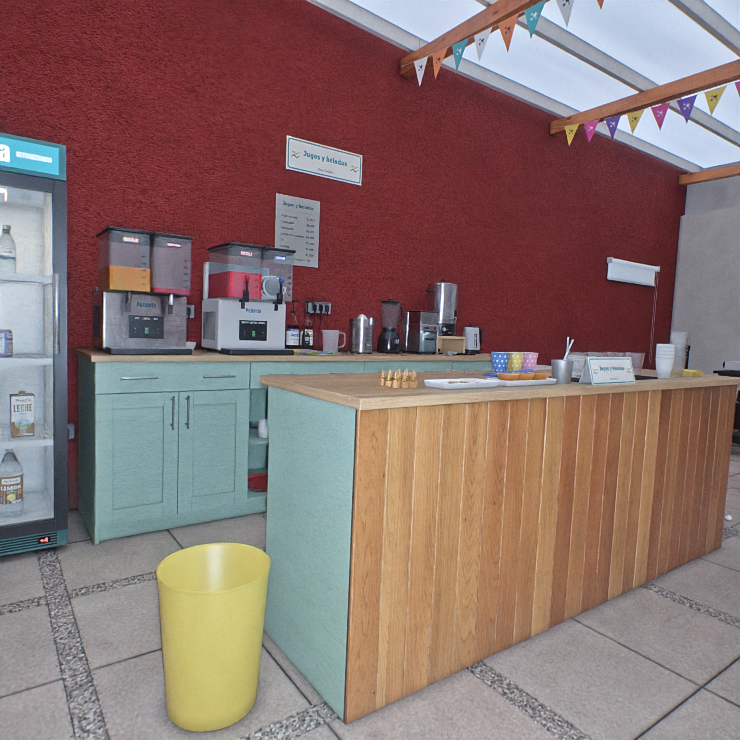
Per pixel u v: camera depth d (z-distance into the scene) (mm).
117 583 2177
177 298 2804
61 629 1843
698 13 3271
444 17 3593
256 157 3392
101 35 2840
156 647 1761
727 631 2004
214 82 3201
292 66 3478
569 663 1768
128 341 2685
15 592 2071
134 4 2917
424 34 3807
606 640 1911
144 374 2570
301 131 3555
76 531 2680
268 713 1485
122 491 2567
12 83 2639
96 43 2830
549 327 5274
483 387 1707
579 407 1953
